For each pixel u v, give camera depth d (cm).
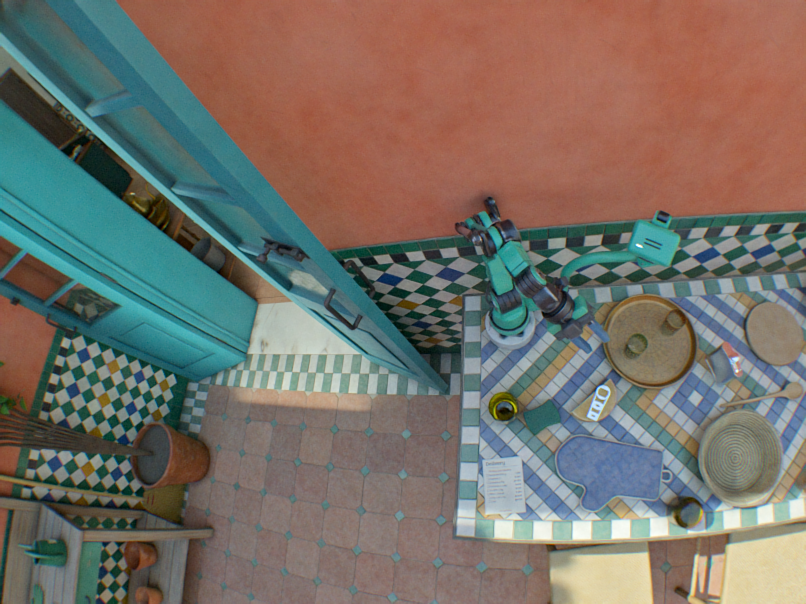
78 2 27.4
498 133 68.4
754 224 77.4
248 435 206.9
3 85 356.5
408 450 176.0
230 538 180.9
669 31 43.6
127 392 192.9
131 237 157.6
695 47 44.5
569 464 86.4
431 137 71.2
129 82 39.5
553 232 93.6
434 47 53.7
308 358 217.2
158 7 46.3
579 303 58.7
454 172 79.5
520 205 86.8
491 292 92.2
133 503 182.4
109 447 160.4
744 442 72.9
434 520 157.2
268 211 62.3
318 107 66.3
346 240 107.2
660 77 51.1
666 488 77.0
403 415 184.7
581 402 94.2
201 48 54.2
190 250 257.9
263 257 76.1
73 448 143.4
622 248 96.0
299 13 49.3
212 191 71.0
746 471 69.7
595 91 56.5
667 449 81.0
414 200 89.2
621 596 88.8
